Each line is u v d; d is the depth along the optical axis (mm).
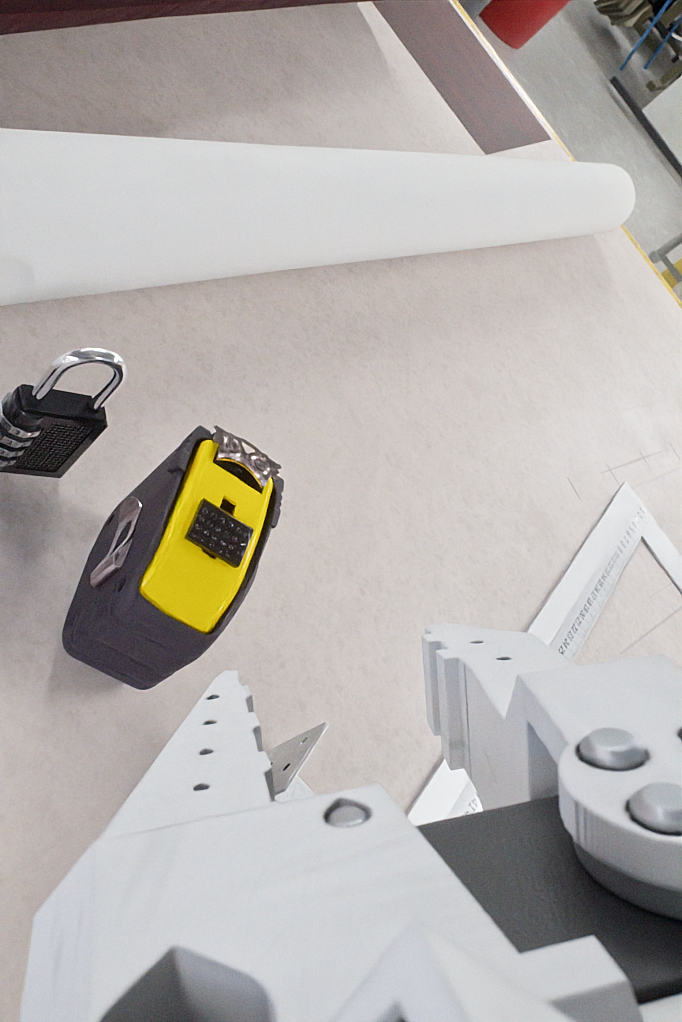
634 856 68
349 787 435
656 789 71
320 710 447
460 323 744
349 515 533
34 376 431
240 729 117
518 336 805
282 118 715
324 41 840
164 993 64
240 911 68
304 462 530
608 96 5418
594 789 74
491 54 1163
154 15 588
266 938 65
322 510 520
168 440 468
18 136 394
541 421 754
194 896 70
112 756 364
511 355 778
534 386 778
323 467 539
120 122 573
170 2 576
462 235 713
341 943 63
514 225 781
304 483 521
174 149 462
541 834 81
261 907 68
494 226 749
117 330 482
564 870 76
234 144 509
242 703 127
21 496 395
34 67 544
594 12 6366
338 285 649
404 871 71
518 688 98
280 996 59
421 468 606
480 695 123
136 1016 62
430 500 595
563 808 76
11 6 460
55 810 339
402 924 65
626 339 980
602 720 86
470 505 623
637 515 779
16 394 359
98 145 423
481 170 724
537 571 638
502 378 746
